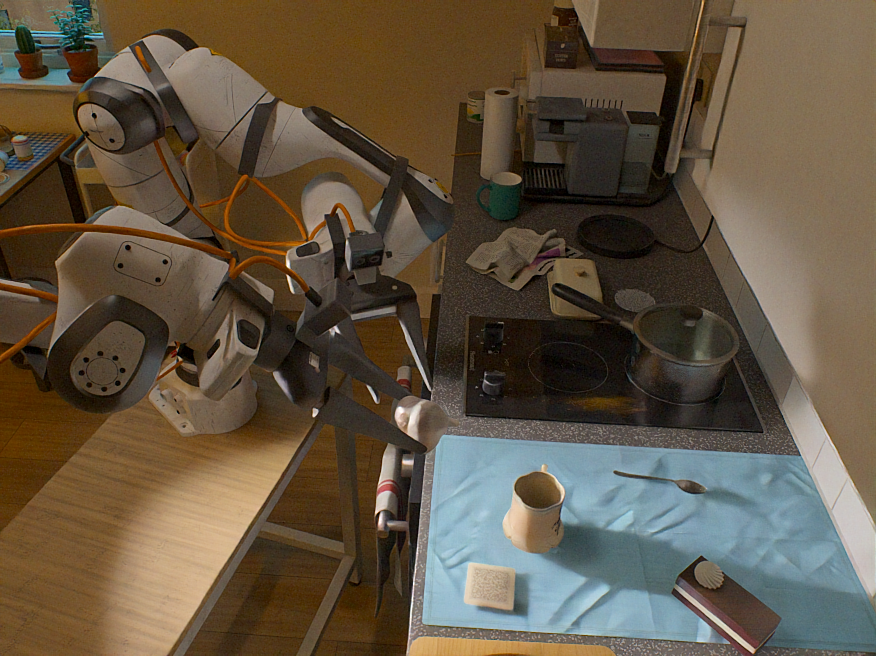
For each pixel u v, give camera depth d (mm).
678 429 1229
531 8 2321
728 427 1227
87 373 629
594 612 948
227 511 1246
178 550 1180
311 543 1945
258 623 1902
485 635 920
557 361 1361
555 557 1015
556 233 1731
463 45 2401
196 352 686
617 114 1825
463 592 968
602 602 960
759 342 1388
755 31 638
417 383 2692
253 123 955
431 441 778
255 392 1491
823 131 505
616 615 945
